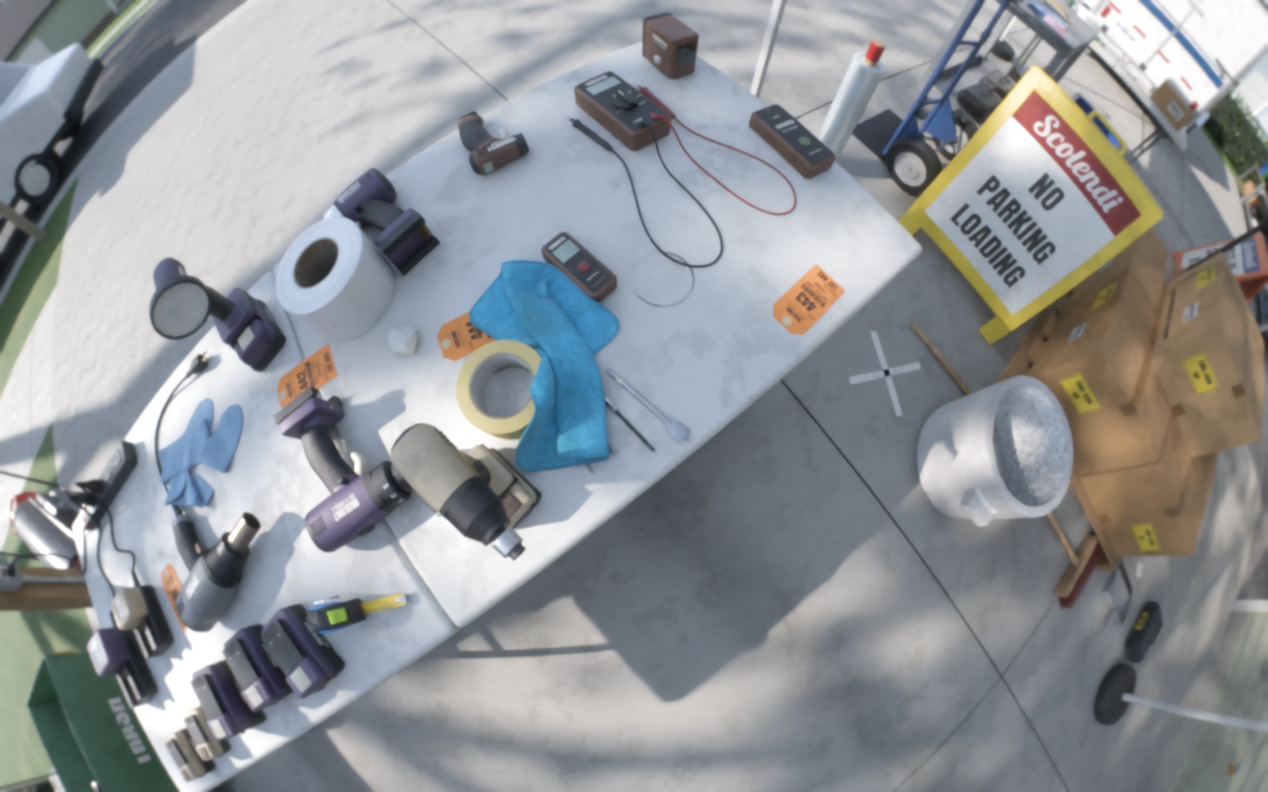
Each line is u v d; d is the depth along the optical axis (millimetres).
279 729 427
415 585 505
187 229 1499
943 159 1649
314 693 452
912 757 1047
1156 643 1078
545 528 529
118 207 1586
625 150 672
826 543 1238
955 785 1001
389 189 603
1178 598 1128
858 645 1159
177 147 1686
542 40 1765
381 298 573
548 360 526
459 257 617
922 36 1963
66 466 1148
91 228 1558
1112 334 917
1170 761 796
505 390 570
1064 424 965
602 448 531
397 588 502
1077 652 1111
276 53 1877
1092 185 826
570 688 1119
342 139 1603
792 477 1285
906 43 1913
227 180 1571
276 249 1453
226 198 1538
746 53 1765
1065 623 1147
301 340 582
